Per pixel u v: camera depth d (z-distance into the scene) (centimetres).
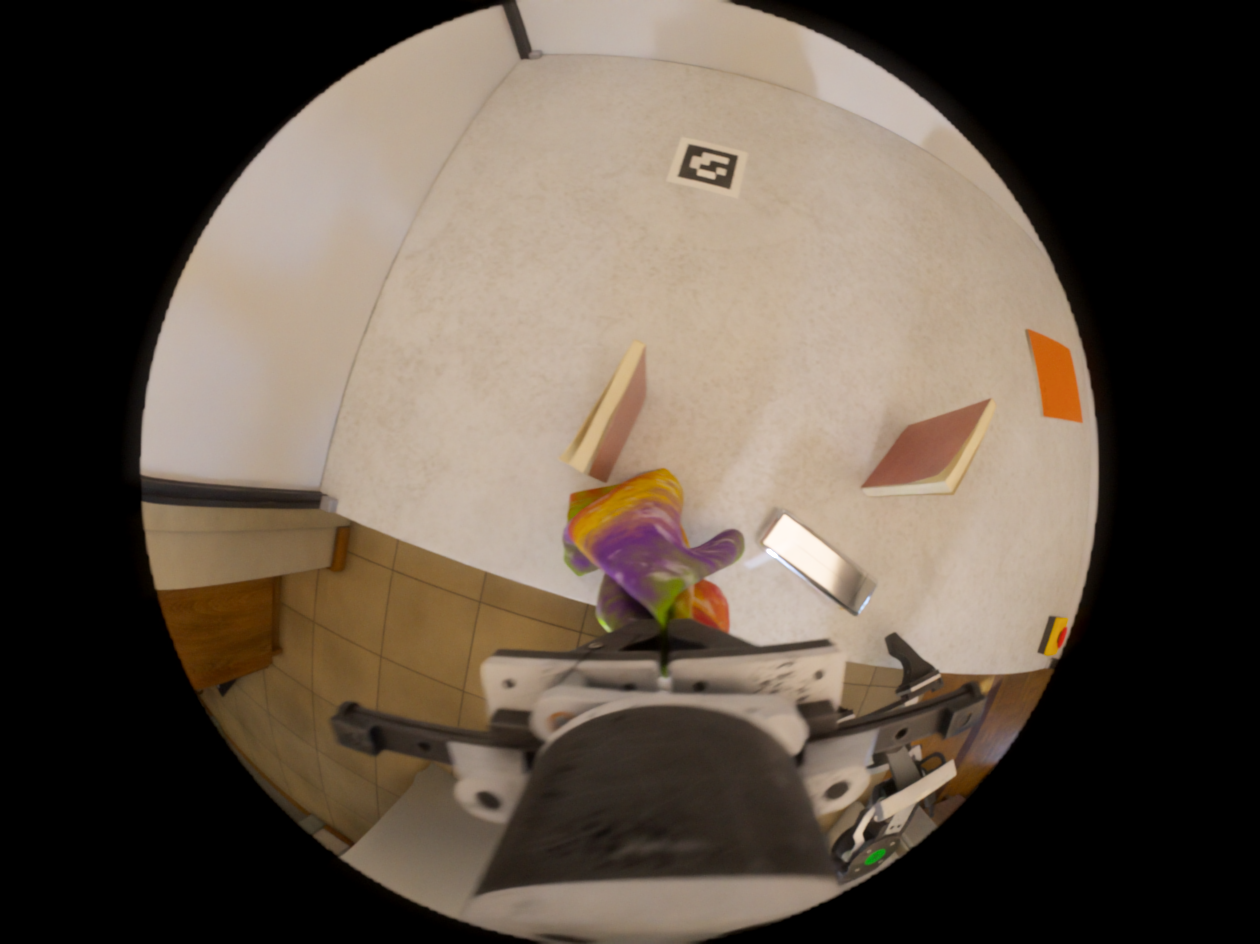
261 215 28.4
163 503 23.5
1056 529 47.0
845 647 48.9
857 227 52.4
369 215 46.6
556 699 8.3
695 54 53.0
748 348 52.1
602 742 6.4
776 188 53.5
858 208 52.6
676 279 53.2
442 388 54.0
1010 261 50.5
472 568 126.4
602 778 5.4
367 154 40.0
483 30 41.4
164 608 58.9
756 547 50.5
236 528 77.9
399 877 60.5
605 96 56.4
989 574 47.9
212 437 32.4
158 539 47.9
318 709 126.3
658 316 53.0
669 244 53.6
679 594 21.5
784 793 5.1
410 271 55.7
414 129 45.7
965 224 51.4
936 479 34.3
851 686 117.1
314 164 32.1
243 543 82.0
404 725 9.9
